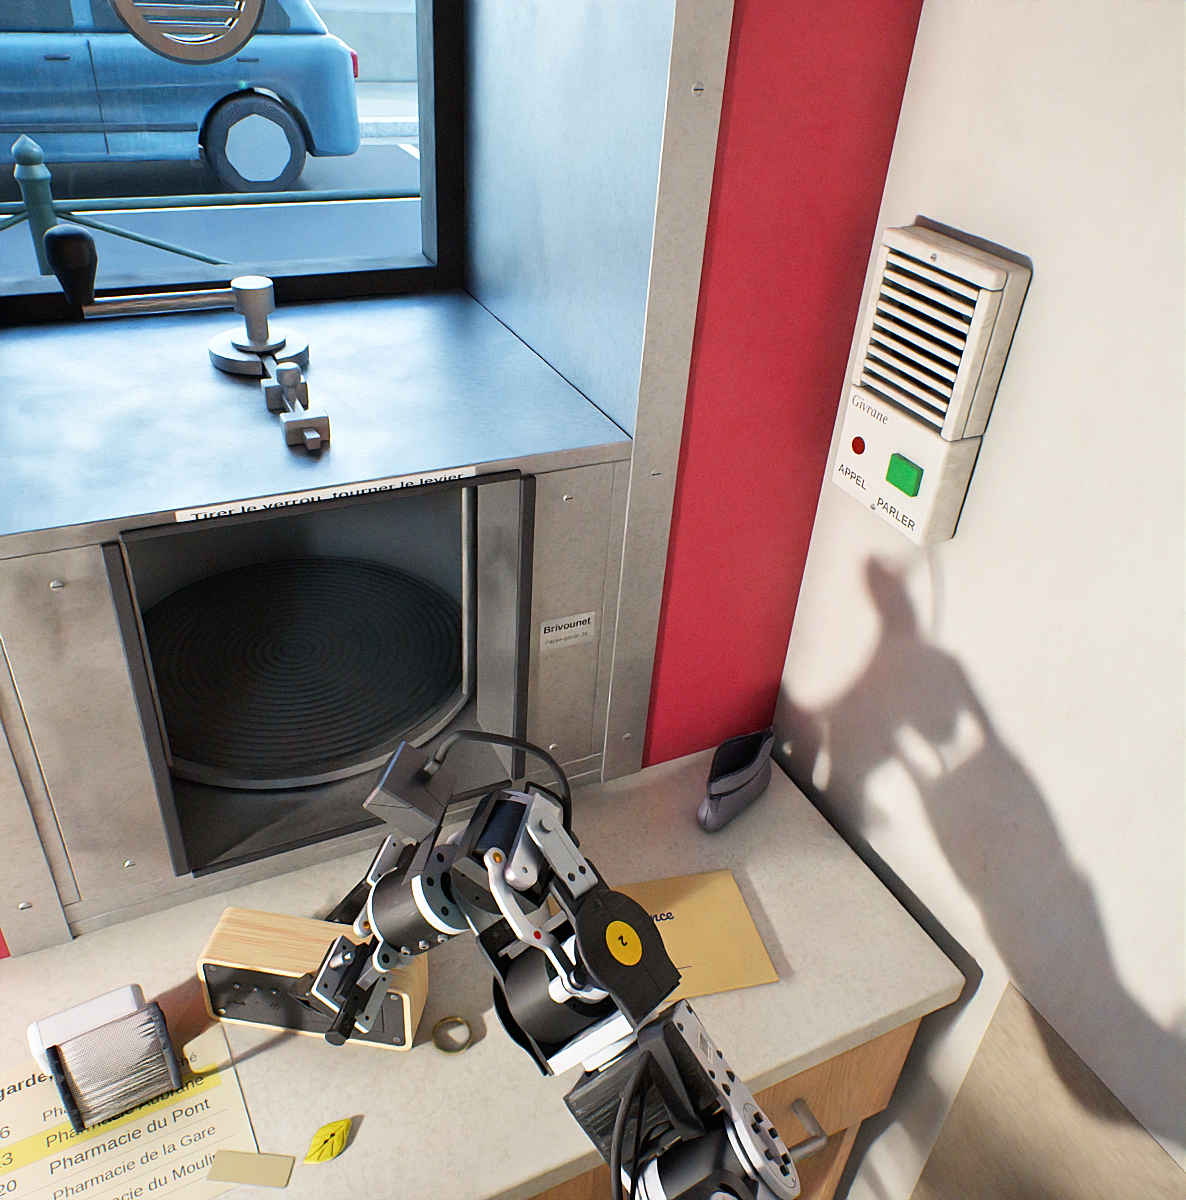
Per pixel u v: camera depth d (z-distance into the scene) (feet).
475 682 3.365
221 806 2.869
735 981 2.643
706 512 2.825
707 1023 2.551
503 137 2.940
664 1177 1.904
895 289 2.409
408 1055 2.427
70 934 2.603
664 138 2.191
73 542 2.093
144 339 2.904
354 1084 2.359
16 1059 2.352
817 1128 2.741
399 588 3.729
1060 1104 2.596
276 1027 2.448
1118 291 2.017
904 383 2.434
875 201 2.531
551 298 2.864
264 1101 2.312
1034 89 2.096
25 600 2.112
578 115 2.517
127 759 2.419
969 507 2.478
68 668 2.233
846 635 3.006
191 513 2.171
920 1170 3.202
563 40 2.511
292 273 3.214
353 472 2.341
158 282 3.059
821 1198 3.511
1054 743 2.386
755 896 2.891
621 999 1.877
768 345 2.618
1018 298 2.202
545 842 1.992
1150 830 2.196
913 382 2.453
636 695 3.074
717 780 2.974
